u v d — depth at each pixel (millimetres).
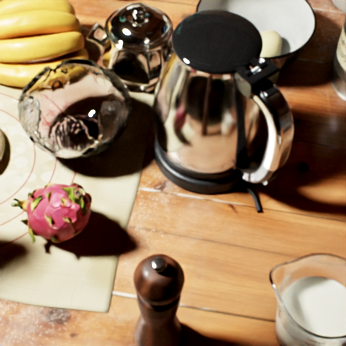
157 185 987
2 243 926
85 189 980
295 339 786
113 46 1020
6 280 895
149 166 1006
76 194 848
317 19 1195
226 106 853
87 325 863
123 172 998
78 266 909
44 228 880
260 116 896
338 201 977
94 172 997
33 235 897
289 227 951
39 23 1053
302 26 1117
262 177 900
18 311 872
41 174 993
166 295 714
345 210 969
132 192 978
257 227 950
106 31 1023
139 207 965
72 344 848
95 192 977
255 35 848
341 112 1073
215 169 933
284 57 1036
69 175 993
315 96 1091
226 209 966
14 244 926
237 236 941
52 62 1070
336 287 833
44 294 885
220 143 889
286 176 1001
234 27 851
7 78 1063
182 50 831
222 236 941
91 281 897
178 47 835
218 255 924
